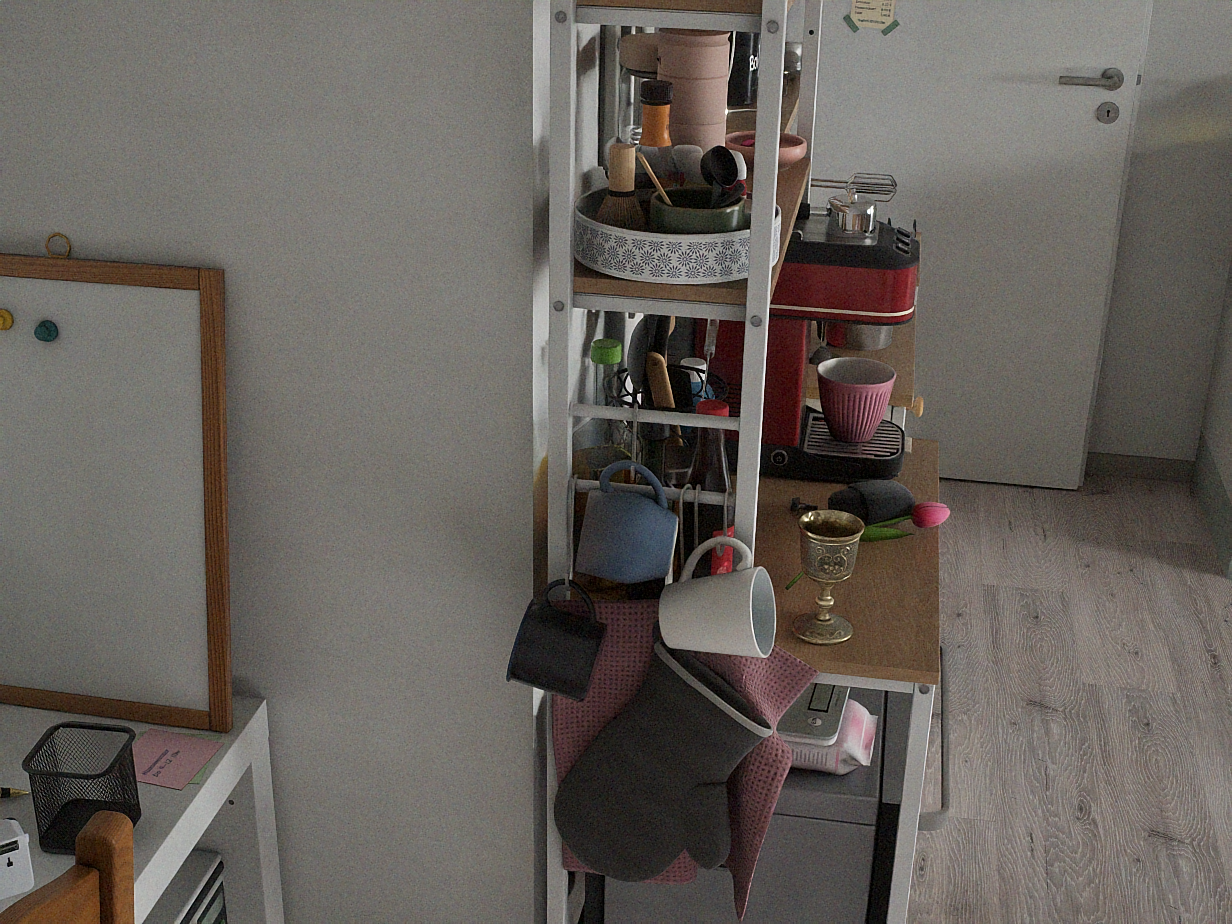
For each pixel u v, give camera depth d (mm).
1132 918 2573
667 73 1603
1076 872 2680
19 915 1085
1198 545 3825
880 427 2057
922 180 3845
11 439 1672
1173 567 3717
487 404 1605
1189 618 3494
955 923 2556
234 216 1573
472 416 1613
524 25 1448
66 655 1727
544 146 1540
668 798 1644
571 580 1581
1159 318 4018
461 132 1498
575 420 1832
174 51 1516
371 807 1834
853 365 2039
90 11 1515
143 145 1560
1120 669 3290
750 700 1594
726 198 1428
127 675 1720
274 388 1641
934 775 2933
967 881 2654
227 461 1685
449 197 1525
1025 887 2642
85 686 1733
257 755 1774
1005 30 3673
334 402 1635
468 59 1469
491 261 1544
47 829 1545
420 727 1777
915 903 2600
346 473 1665
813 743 1688
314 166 1537
